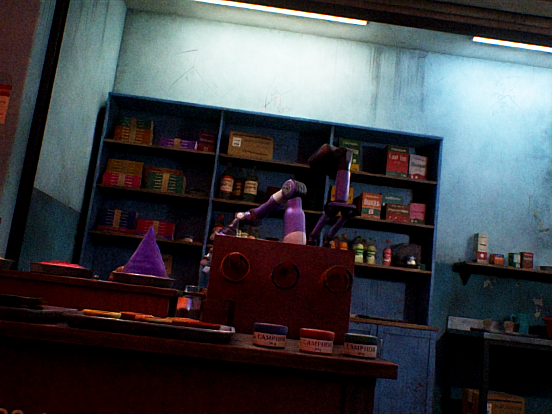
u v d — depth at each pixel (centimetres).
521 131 389.1
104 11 333.3
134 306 111.0
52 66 258.3
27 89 238.7
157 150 350.8
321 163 128.6
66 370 91.9
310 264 133.0
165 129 369.9
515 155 385.8
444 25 272.8
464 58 395.3
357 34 382.3
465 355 360.1
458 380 357.1
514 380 359.7
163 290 111.4
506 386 358.7
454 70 393.2
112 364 92.6
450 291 366.5
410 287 364.1
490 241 374.2
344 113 381.8
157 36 381.3
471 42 375.1
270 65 383.7
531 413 357.0
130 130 346.6
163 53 379.5
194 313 135.2
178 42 381.7
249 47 384.8
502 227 376.4
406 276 365.2
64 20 262.5
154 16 383.5
